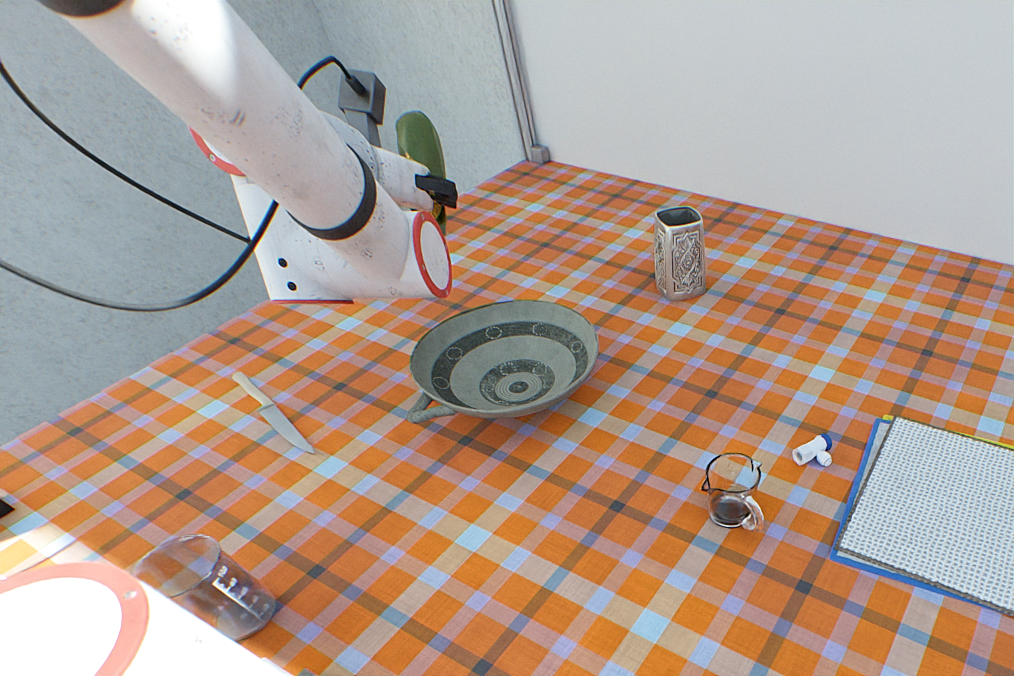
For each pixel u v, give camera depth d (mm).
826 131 948
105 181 1088
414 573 597
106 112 1056
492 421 738
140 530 636
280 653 544
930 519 624
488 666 533
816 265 965
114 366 1204
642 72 1021
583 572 596
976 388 767
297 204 436
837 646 542
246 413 752
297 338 853
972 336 838
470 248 1013
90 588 276
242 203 529
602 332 854
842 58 867
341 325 873
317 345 842
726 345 831
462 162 1407
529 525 634
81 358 1153
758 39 901
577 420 737
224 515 647
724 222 1062
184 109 346
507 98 1228
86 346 1153
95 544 625
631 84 1045
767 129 989
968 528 616
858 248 998
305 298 563
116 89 1056
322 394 774
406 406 757
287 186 417
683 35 948
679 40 956
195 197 1217
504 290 928
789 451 699
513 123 1265
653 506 649
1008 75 791
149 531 635
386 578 594
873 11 811
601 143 1158
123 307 376
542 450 705
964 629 551
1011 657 533
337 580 593
